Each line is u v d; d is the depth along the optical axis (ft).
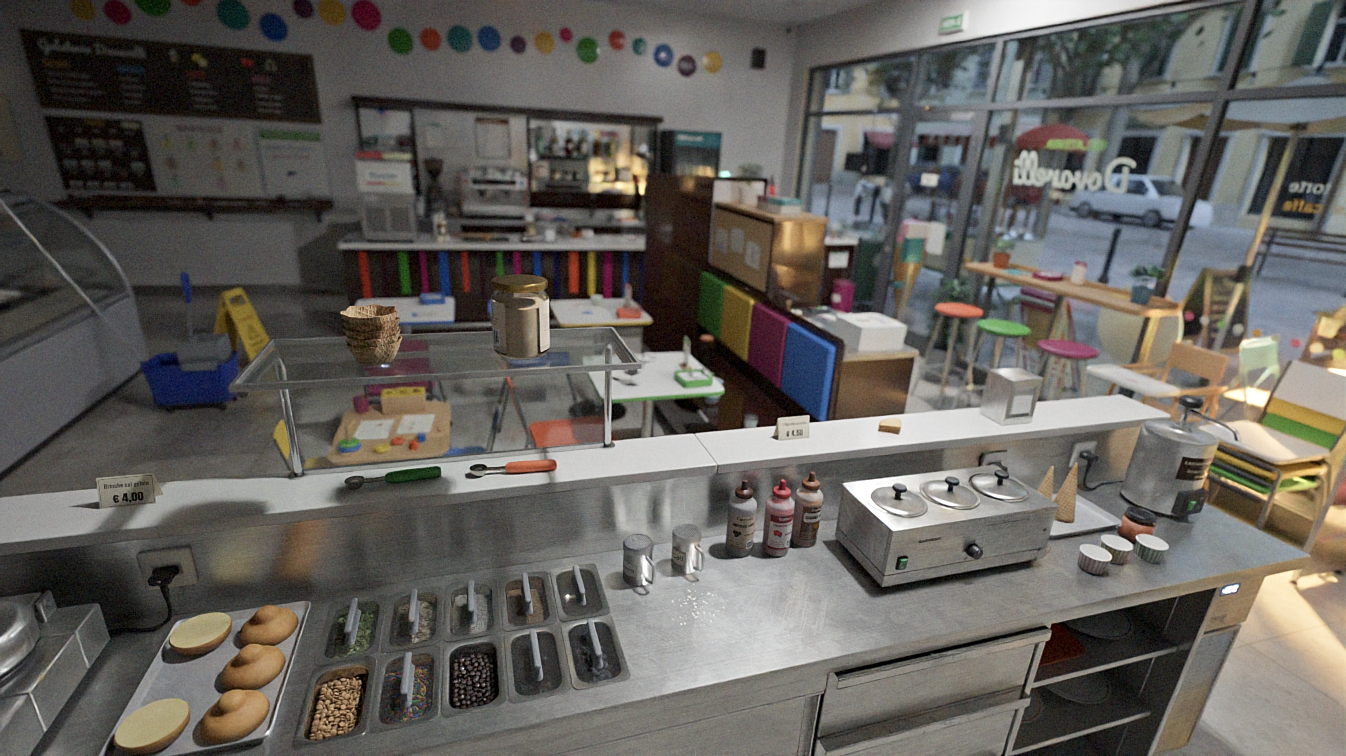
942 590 4.851
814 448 5.418
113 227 21.594
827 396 10.491
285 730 3.462
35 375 11.666
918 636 4.376
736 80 26.114
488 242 18.357
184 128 21.181
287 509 4.173
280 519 4.167
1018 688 5.026
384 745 3.406
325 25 21.419
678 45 24.976
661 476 4.947
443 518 4.556
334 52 21.746
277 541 4.252
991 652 4.583
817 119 26.563
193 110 21.063
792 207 13.022
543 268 19.147
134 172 21.191
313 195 22.950
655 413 15.085
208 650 3.896
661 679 3.911
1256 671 8.321
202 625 3.997
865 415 10.845
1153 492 6.023
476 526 4.658
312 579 4.418
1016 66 16.822
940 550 4.824
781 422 5.510
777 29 25.906
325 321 20.652
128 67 20.212
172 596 4.169
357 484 4.408
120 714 3.509
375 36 21.936
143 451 12.172
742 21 25.389
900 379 10.803
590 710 3.676
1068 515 5.803
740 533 5.016
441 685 3.787
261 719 3.459
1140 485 6.109
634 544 4.656
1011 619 4.594
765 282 12.802
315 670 3.834
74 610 3.765
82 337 13.127
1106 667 5.462
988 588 4.904
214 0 20.357
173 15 20.188
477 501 4.591
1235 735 7.365
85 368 13.159
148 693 3.624
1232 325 20.296
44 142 20.319
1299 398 10.605
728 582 4.806
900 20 20.023
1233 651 8.640
